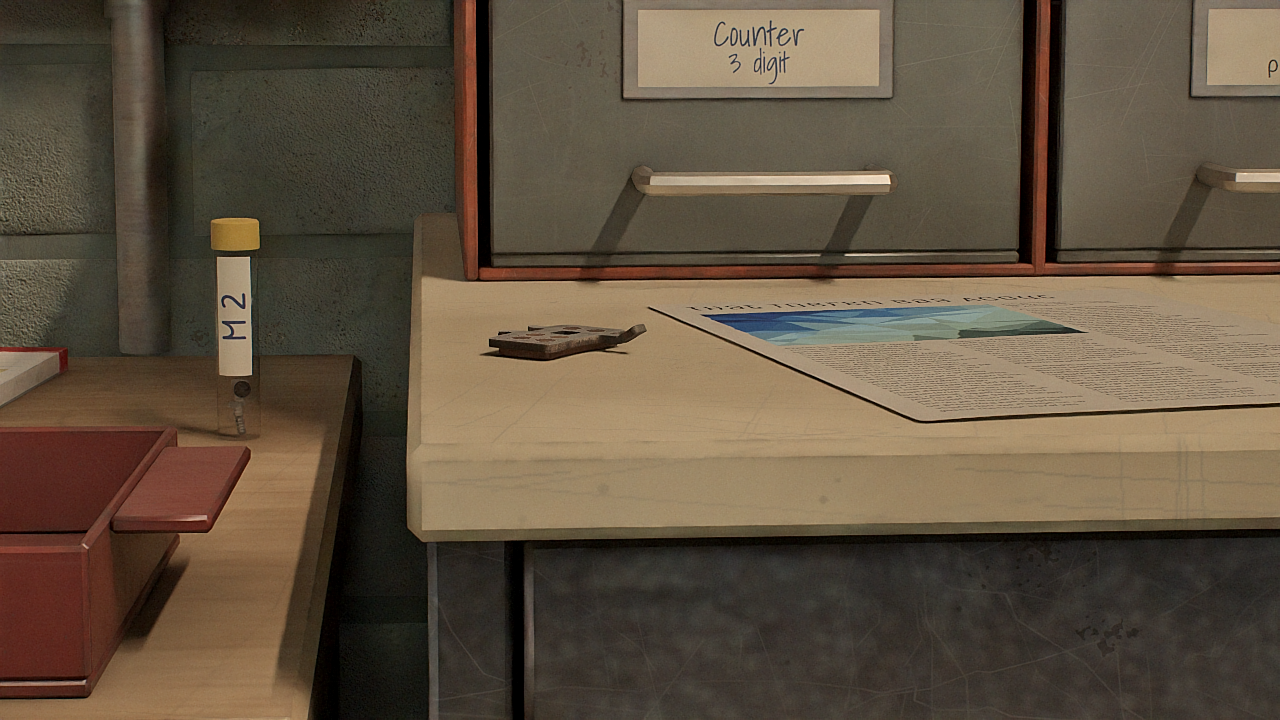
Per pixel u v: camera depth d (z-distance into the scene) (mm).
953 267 863
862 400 622
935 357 684
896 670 595
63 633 580
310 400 980
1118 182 864
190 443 892
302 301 1126
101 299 1120
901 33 852
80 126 1110
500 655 592
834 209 858
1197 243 868
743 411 607
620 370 668
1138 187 864
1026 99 871
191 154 1118
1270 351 692
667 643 591
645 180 823
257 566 710
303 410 958
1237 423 591
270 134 1114
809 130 854
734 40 847
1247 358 680
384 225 1123
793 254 860
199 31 1107
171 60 1112
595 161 851
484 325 751
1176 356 683
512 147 848
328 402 976
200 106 1111
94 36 1105
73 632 580
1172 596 597
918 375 654
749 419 596
